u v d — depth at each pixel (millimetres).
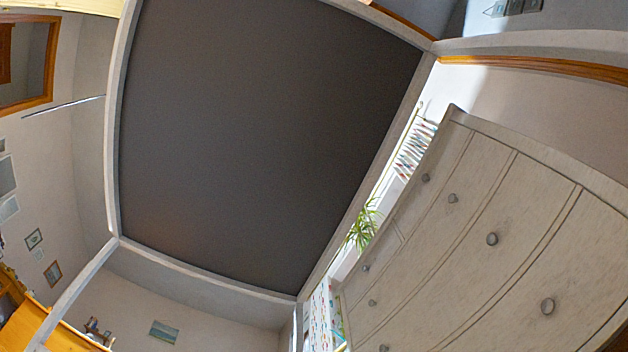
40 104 1493
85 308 2386
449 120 782
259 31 616
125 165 779
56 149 1964
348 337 885
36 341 321
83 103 2036
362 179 820
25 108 1290
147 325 2812
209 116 718
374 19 574
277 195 840
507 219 439
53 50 1403
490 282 420
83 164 2365
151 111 700
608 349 206
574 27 568
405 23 1517
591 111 519
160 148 756
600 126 474
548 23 736
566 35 179
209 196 839
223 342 3201
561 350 188
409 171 1741
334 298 2630
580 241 243
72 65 1793
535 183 386
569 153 621
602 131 464
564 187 309
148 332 2712
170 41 609
